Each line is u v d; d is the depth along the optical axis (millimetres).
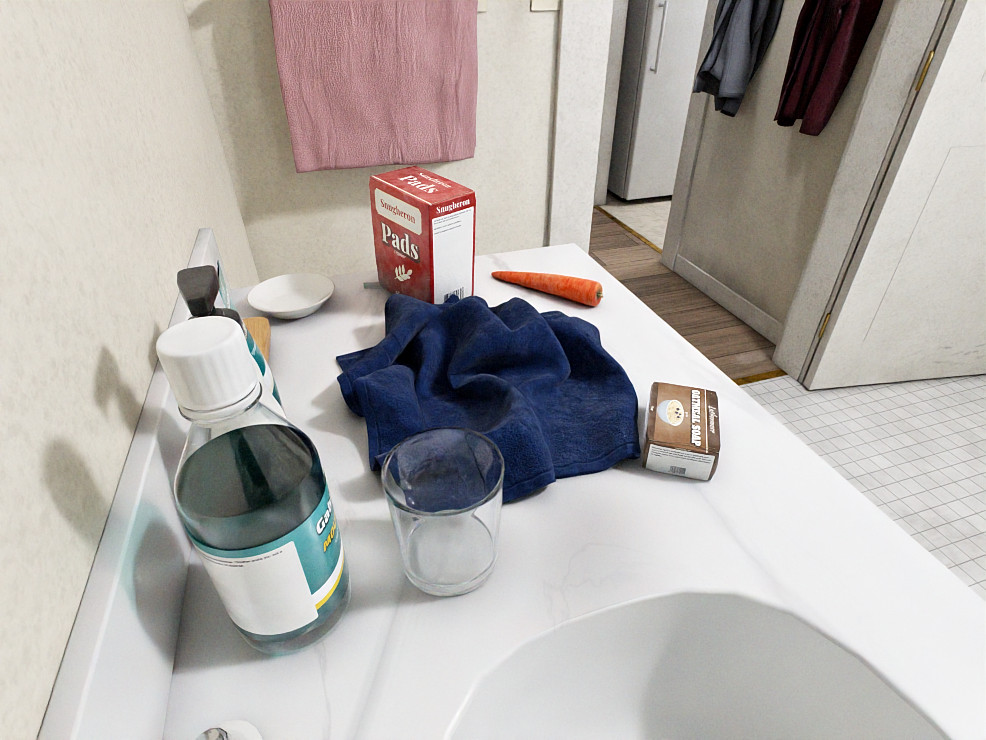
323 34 915
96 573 296
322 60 936
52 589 262
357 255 1237
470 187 1231
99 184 412
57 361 305
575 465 479
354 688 333
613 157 3595
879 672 341
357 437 517
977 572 1351
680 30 3050
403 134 1038
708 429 474
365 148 1027
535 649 364
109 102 468
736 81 2010
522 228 1326
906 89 1458
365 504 450
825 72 1654
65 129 372
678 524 432
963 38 1330
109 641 273
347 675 339
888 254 1658
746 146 2171
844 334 1815
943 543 1421
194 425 479
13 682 225
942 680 335
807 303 1891
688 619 399
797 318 1944
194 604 378
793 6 1860
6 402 254
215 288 329
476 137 1175
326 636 359
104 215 411
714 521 435
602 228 3247
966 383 1985
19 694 227
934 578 392
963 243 1671
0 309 263
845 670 358
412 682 335
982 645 353
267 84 1008
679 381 587
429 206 607
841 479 471
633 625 392
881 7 1587
